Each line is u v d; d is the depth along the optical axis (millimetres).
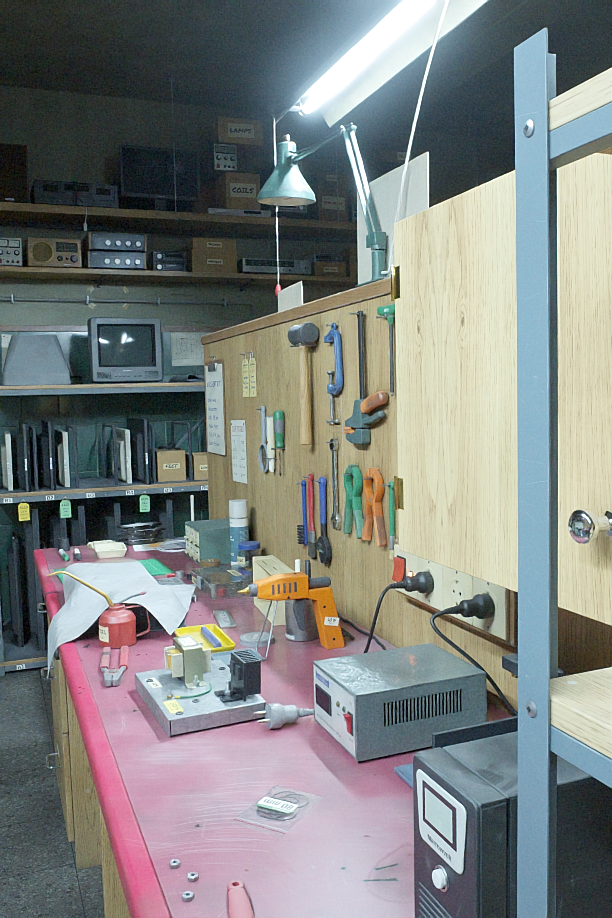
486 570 853
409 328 982
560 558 739
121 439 4275
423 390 958
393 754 1076
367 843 862
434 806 669
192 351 4763
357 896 770
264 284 4890
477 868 620
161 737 1148
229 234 4777
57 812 2594
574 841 656
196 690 1255
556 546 509
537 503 480
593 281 680
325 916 741
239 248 4831
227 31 3732
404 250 983
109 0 3404
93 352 4100
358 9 3547
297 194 1962
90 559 2455
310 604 1583
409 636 1489
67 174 4443
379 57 2128
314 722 1189
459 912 646
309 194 1986
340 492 1754
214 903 764
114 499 4336
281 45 3899
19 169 4052
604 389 674
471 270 850
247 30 3727
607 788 665
